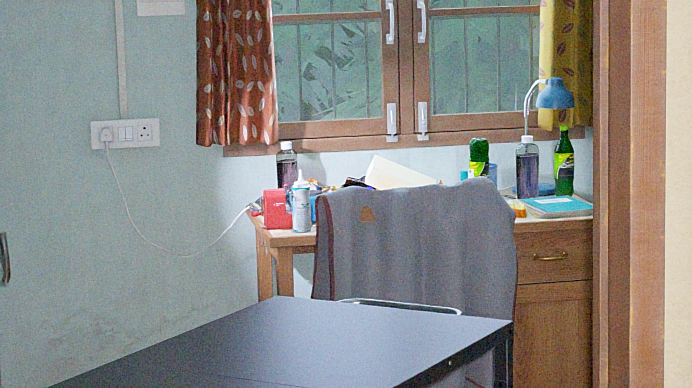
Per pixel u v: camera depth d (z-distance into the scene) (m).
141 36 5.135
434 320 3.472
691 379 2.050
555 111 5.379
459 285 4.505
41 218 5.171
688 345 2.042
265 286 5.261
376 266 4.521
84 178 5.175
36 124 5.121
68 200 5.177
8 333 5.212
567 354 4.988
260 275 5.252
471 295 4.570
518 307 4.935
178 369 3.151
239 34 5.111
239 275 5.315
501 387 3.452
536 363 4.975
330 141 5.288
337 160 5.311
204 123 5.123
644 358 2.025
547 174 5.446
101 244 5.219
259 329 3.435
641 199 1.991
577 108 5.395
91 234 5.208
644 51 1.961
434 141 5.350
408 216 4.477
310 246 5.281
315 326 3.448
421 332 3.377
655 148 1.983
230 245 5.294
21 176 5.139
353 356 3.210
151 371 3.142
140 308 5.275
